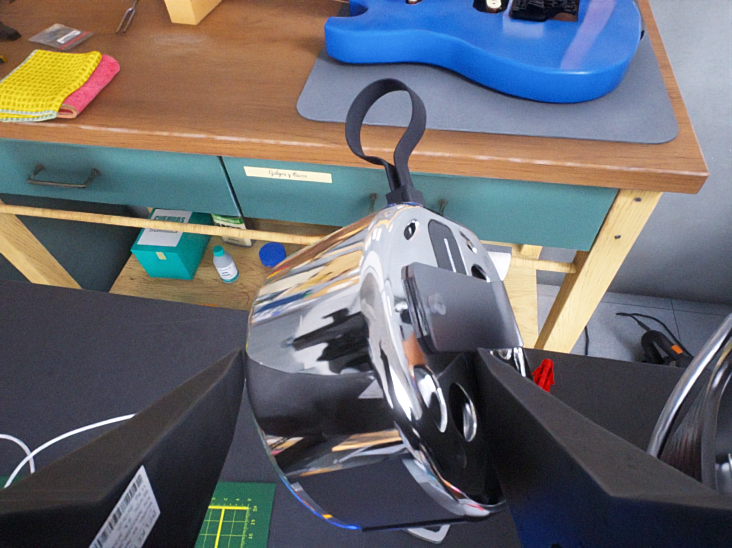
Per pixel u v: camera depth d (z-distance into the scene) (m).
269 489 0.404
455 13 0.657
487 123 0.591
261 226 1.442
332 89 0.650
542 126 0.582
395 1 0.681
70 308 0.529
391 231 0.114
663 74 0.642
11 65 0.735
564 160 0.548
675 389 0.220
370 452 0.100
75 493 0.069
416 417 0.095
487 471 0.110
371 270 0.104
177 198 0.759
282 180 0.687
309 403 0.105
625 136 0.564
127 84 0.688
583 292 0.770
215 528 0.388
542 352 0.471
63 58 0.688
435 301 0.111
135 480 0.075
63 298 0.538
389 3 0.678
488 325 0.138
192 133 0.611
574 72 0.569
